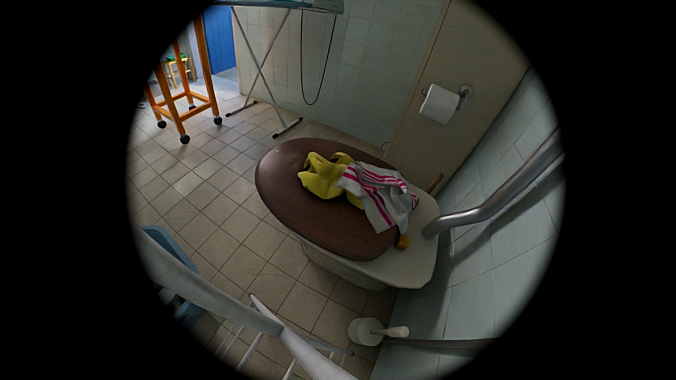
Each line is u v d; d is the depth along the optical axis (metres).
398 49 0.956
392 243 0.467
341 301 0.678
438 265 0.542
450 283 0.429
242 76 1.558
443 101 0.505
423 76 0.577
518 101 0.435
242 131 1.286
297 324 0.589
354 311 0.660
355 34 0.992
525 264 0.238
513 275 0.252
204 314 0.527
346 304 0.673
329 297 0.682
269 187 0.460
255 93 1.631
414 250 0.463
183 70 1.087
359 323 0.523
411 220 0.530
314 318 0.616
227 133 1.241
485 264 0.339
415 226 0.517
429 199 0.604
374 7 0.850
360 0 0.849
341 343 0.569
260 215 0.869
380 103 1.225
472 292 0.332
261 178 0.475
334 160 0.576
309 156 0.507
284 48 1.225
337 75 1.218
